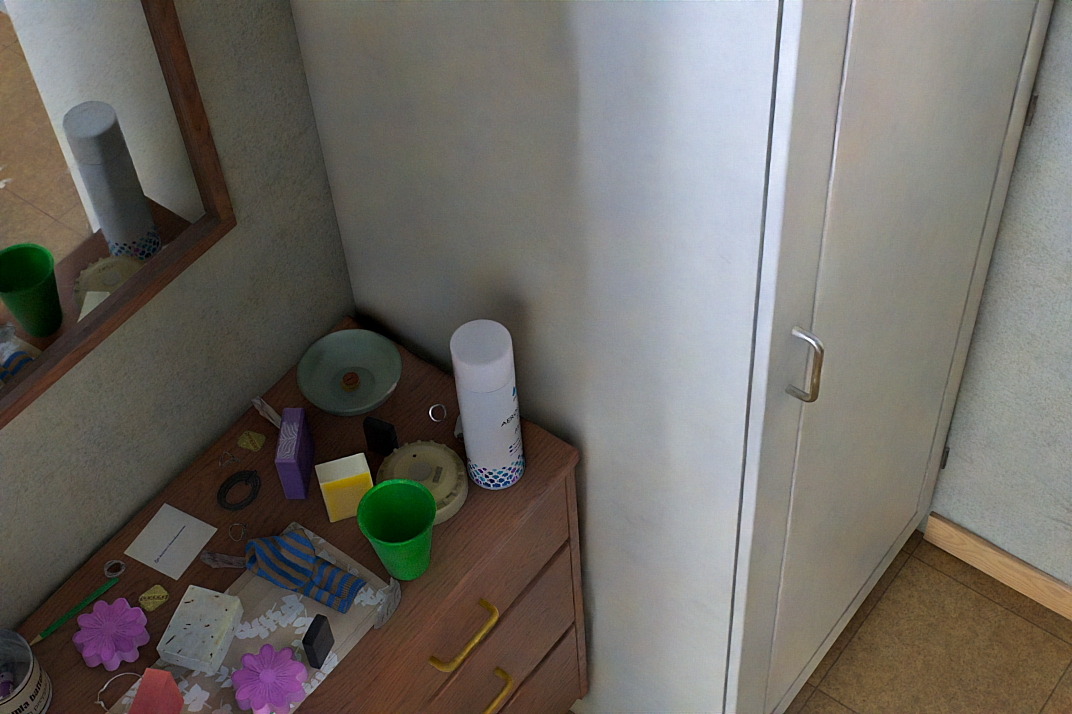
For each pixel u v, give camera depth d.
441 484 1.828
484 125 1.619
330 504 1.818
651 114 1.442
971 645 2.591
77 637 1.747
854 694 2.548
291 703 1.704
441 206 1.776
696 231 1.515
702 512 1.864
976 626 2.612
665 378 1.721
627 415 1.824
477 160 1.670
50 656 1.756
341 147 1.828
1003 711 2.517
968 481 2.553
